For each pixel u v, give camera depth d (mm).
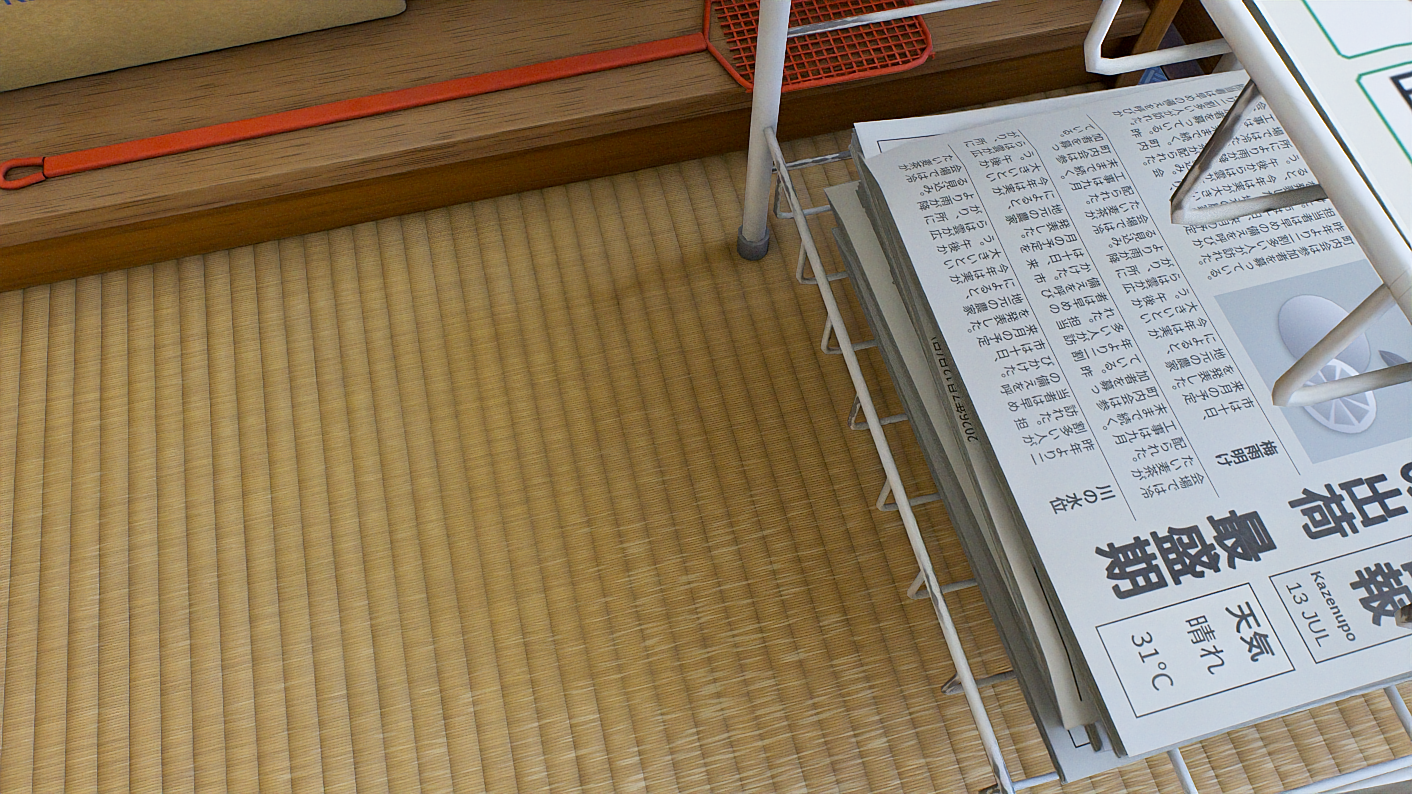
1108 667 392
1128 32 672
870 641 550
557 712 531
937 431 492
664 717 531
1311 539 415
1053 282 470
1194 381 447
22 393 610
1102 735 408
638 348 629
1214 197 492
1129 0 663
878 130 514
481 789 514
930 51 638
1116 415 440
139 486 585
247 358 623
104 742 522
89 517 576
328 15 631
